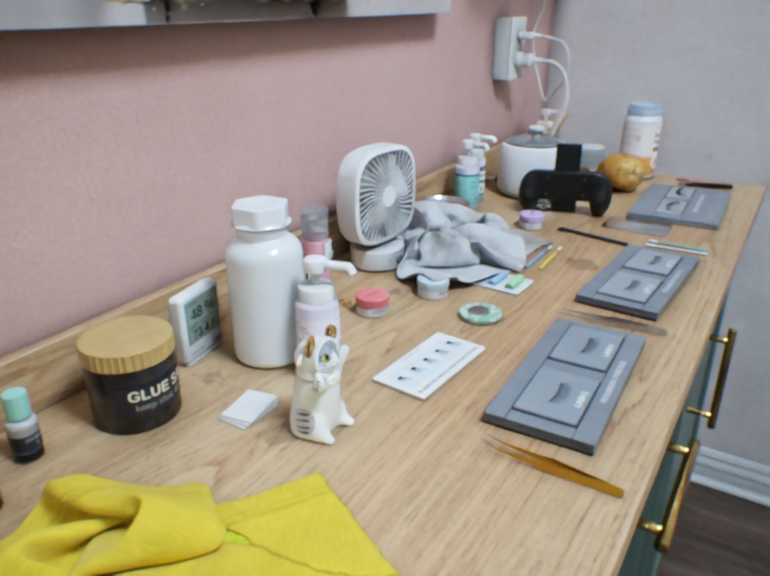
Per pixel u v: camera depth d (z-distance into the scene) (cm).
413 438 56.0
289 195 85.8
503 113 139.6
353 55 91.1
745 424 161.2
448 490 50.1
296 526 46.1
